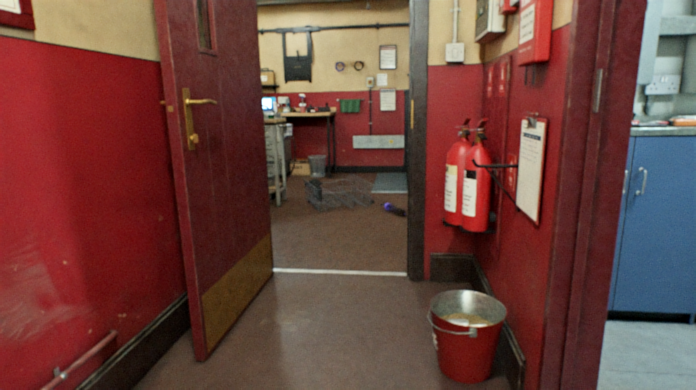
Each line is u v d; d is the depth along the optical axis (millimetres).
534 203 1221
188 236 1506
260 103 2190
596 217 1058
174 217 1780
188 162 1475
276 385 1483
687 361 1568
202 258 1584
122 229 1447
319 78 5834
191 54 1487
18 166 1051
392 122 5838
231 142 1834
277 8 5697
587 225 1053
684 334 1746
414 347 1695
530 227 1295
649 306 1808
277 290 2246
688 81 1893
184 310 1834
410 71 2140
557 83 1081
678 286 1772
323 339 1768
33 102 1093
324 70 5800
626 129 1002
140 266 1549
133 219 1506
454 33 2008
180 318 1801
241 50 1933
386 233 3188
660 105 1980
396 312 1982
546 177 1157
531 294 1281
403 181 5254
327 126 5465
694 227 1710
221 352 1690
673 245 1737
